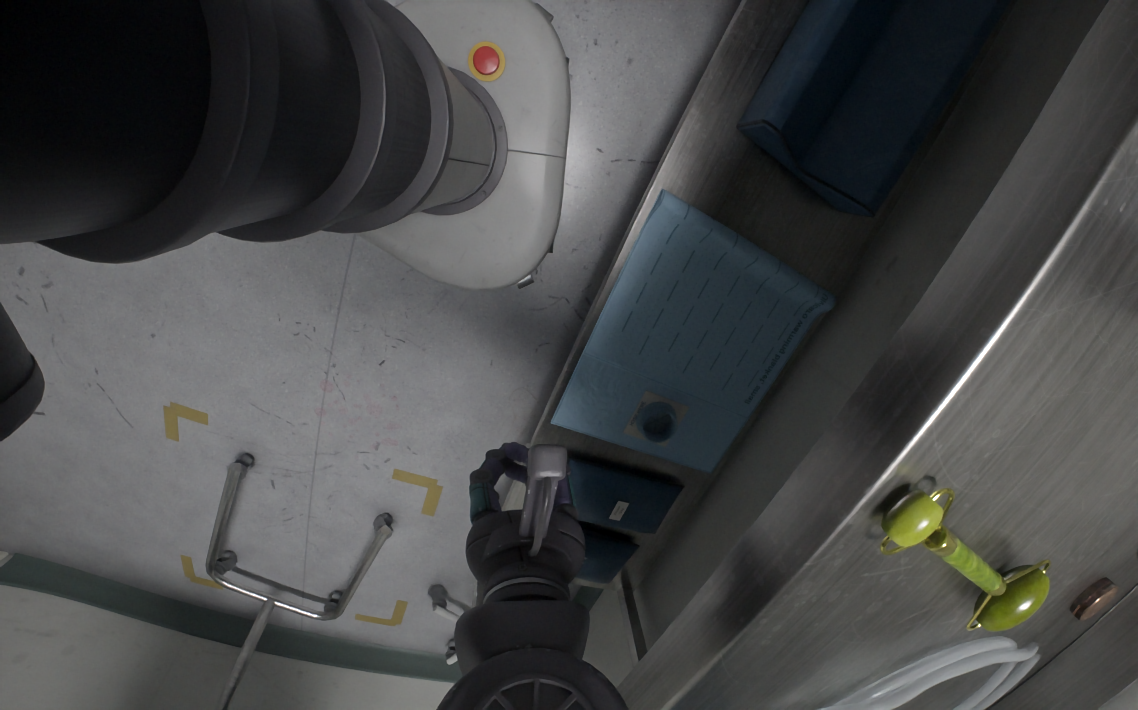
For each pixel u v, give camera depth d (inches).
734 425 34.83
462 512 46.17
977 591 7.87
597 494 33.21
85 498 35.05
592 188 32.23
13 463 31.11
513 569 6.70
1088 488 6.88
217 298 29.87
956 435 5.10
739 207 25.86
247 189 4.41
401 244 22.72
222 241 27.93
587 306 37.14
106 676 33.98
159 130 2.98
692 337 29.93
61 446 31.71
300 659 48.87
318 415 37.01
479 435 41.63
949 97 20.89
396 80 7.08
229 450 36.66
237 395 34.25
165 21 2.63
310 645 50.95
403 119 7.78
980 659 9.27
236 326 31.36
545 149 21.78
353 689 49.60
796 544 6.11
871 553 6.08
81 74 2.14
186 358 31.47
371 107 6.50
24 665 30.53
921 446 5.06
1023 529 6.97
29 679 30.05
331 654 51.54
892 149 22.32
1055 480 6.36
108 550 38.87
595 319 27.89
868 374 5.86
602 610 50.49
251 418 35.63
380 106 6.53
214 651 43.53
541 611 5.82
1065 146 3.98
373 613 52.01
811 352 32.41
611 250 35.04
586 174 31.61
